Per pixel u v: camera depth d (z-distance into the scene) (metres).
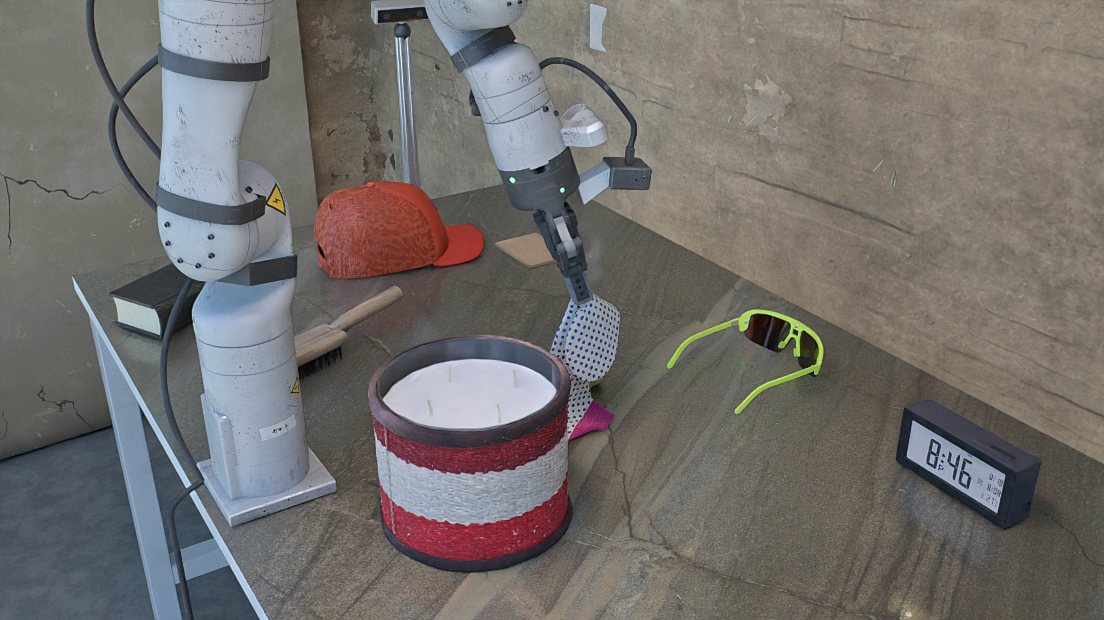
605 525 1.063
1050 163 1.363
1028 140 1.380
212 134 0.902
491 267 1.631
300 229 1.774
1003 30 1.370
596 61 2.070
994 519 1.058
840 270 1.699
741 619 0.943
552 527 1.033
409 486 0.981
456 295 1.542
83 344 2.516
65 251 2.415
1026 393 1.488
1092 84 1.298
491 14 0.964
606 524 1.065
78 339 2.504
